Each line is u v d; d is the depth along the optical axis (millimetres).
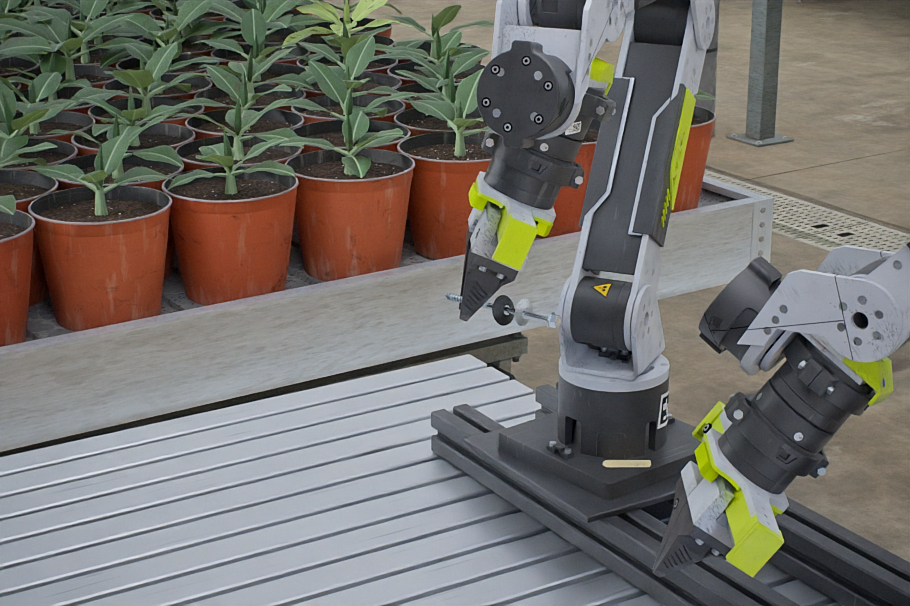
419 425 1691
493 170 1289
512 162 1271
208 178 2511
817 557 1366
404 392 1772
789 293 1126
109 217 2317
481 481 1560
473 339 2586
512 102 1210
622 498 1428
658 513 1507
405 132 2740
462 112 2611
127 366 2282
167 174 2537
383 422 1699
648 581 1363
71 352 2232
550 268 2634
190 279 2424
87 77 3201
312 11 3455
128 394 2294
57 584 1387
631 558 1390
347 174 2527
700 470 1177
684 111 1461
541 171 1271
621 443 1463
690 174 2797
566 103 1211
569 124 1238
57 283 2305
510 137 1212
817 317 1119
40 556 1436
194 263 2403
